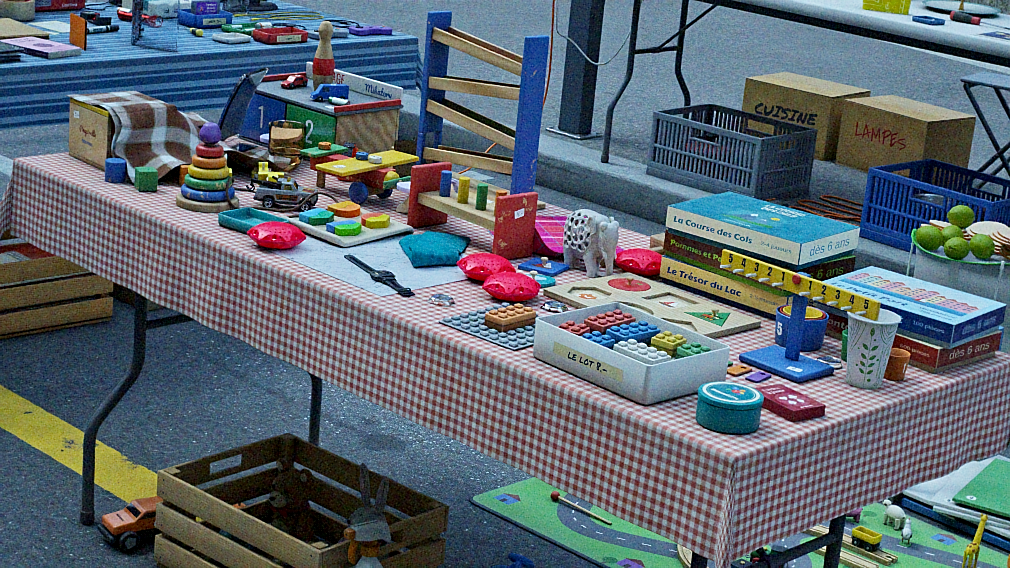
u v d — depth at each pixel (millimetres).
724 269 3147
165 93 4886
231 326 3250
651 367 2634
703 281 3189
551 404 2726
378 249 3294
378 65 5401
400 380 2952
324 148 3646
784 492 2606
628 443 2628
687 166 6646
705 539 2547
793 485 2618
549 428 2734
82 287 4960
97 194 3491
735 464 2502
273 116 3935
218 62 4983
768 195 6530
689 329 2996
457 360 2855
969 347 2954
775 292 3076
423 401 2917
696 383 2712
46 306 4925
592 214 3248
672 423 2597
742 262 2903
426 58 3739
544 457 2749
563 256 3363
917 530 4174
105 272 3499
